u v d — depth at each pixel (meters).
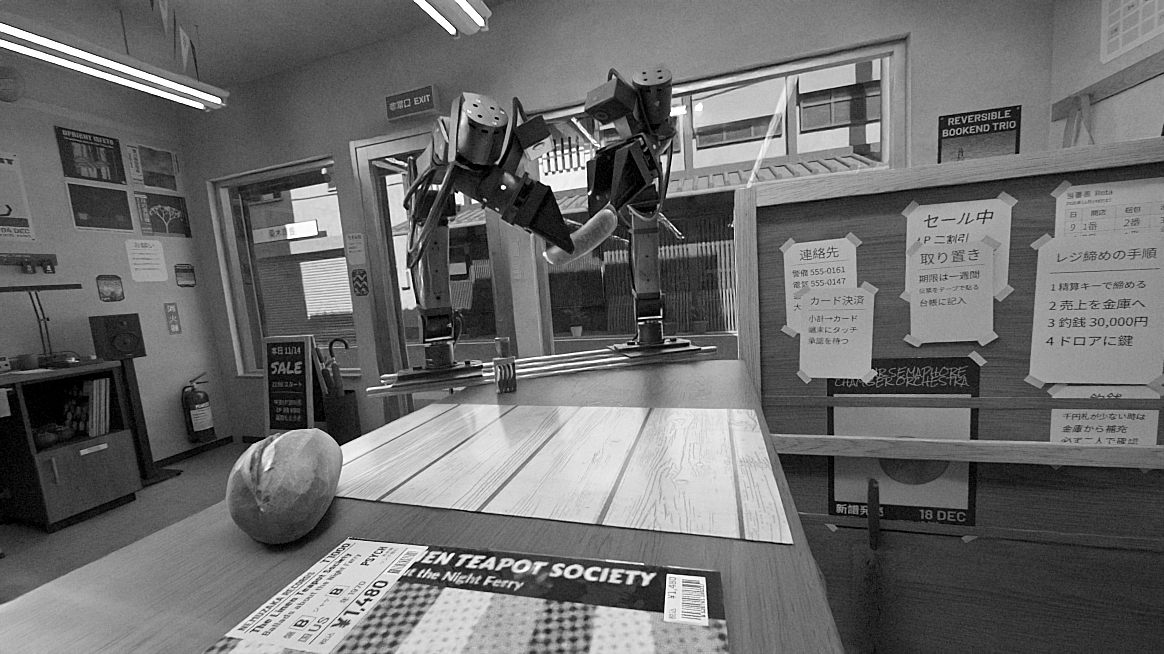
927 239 0.908
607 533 0.361
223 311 3.372
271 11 2.293
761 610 0.267
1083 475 0.881
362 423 3.092
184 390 3.141
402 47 2.601
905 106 1.947
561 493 0.433
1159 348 0.815
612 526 0.371
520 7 2.354
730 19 2.060
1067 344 0.857
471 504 0.424
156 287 3.086
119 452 2.446
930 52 1.848
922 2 1.833
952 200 0.887
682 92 2.223
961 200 0.883
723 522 0.361
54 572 1.873
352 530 0.395
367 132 2.755
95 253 2.780
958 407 0.931
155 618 0.297
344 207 2.887
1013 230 0.863
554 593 0.290
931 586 0.995
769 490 0.407
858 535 1.028
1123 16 1.418
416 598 0.294
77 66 2.060
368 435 0.660
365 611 0.285
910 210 0.910
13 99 2.066
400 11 2.383
